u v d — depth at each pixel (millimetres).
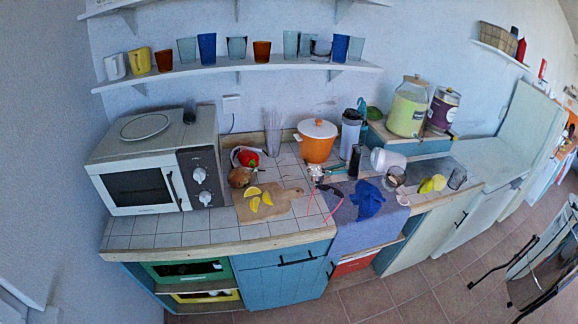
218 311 1166
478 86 1272
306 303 1318
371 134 1134
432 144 1126
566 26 928
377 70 823
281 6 787
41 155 416
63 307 355
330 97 1102
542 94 1030
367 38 941
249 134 1103
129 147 641
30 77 336
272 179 957
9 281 186
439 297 1256
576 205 458
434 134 1090
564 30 977
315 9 819
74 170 594
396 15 882
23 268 255
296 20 837
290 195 862
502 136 1595
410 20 905
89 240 617
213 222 761
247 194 847
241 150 998
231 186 893
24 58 290
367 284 1419
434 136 1071
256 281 914
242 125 1088
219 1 721
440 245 1419
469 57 1099
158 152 628
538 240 714
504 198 1292
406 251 1176
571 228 433
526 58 1189
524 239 1518
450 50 1048
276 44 887
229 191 889
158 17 692
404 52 1017
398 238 1106
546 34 1023
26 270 264
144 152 628
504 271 1290
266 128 1029
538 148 1168
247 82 964
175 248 660
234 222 768
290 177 972
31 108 361
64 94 526
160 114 796
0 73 206
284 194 865
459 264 1460
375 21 891
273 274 901
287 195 861
